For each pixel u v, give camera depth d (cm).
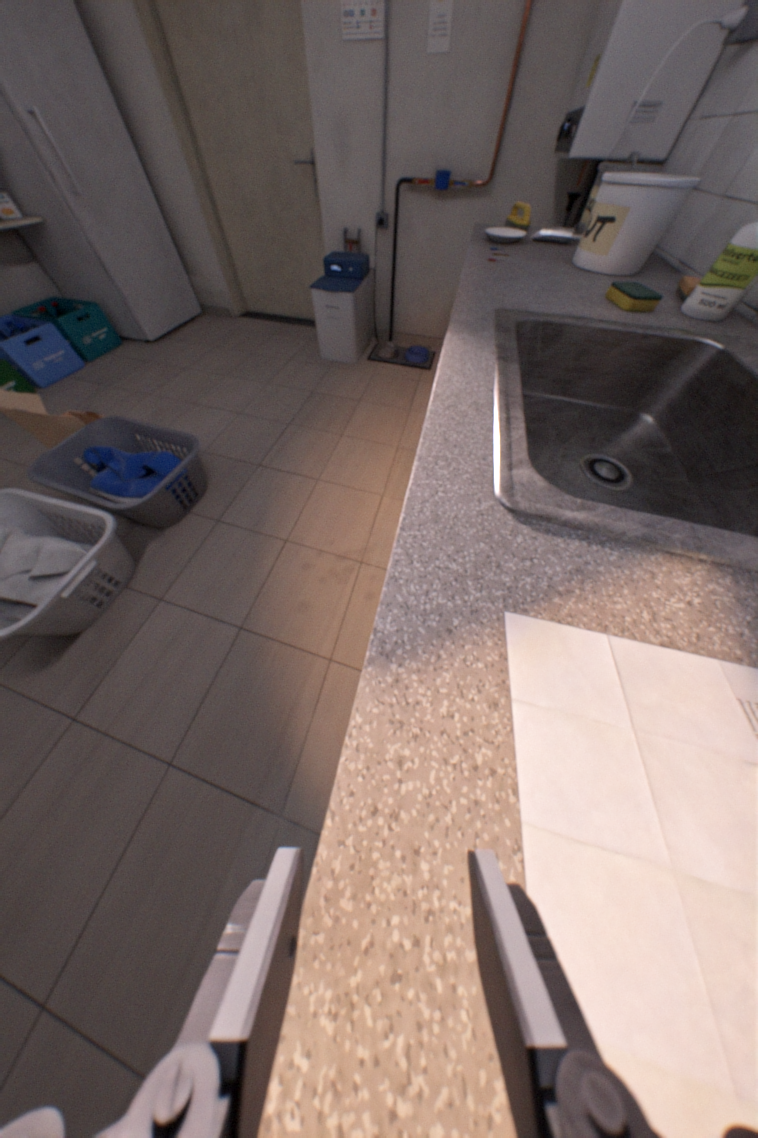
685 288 68.4
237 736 82.5
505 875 14.7
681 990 12.7
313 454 156.2
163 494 112.3
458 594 23.8
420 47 138.8
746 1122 11.0
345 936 13.5
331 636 99.4
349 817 15.9
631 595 23.9
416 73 144.5
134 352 226.0
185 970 59.3
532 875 14.7
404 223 188.2
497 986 5.9
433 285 208.9
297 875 7.6
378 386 199.9
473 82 141.8
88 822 71.8
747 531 42.8
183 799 74.5
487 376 45.9
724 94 86.0
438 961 13.1
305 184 199.1
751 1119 11.1
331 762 79.3
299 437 164.8
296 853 7.8
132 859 68.3
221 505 133.8
